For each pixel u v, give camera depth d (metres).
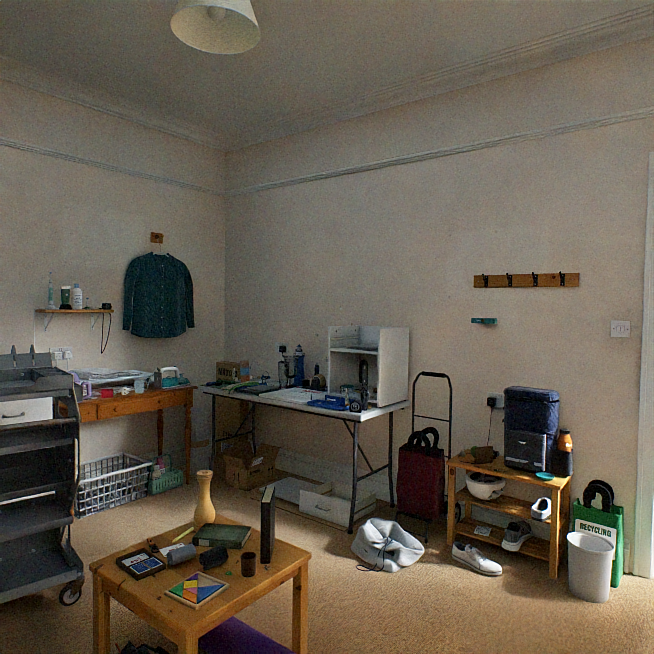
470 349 3.013
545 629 2.059
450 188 3.070
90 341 3.463
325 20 2.454
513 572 2.498
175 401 3.524
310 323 3.797
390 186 3.334
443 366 3.125
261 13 2.402
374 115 3.400
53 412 3.076
